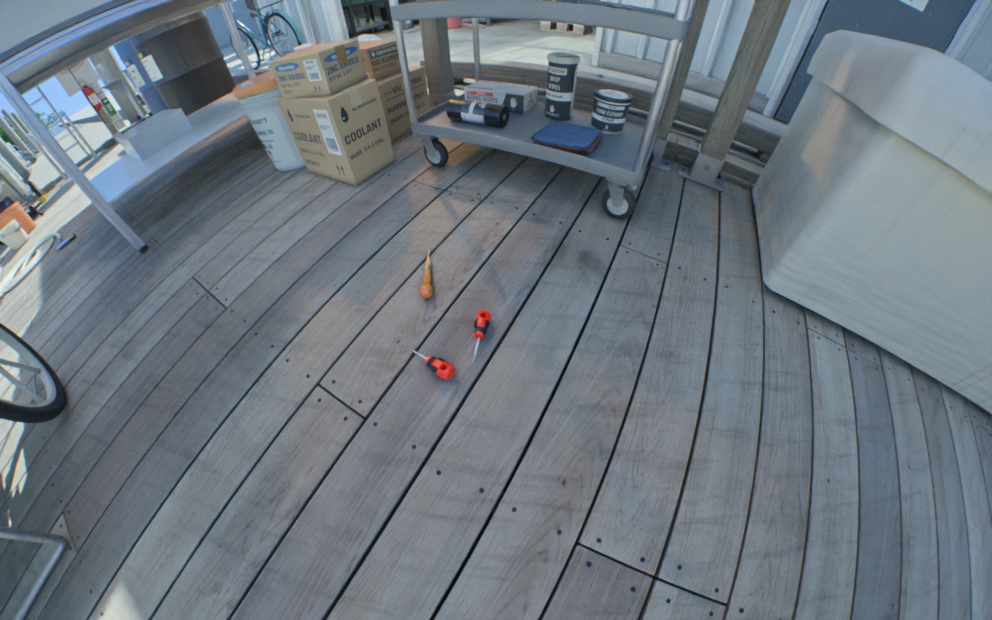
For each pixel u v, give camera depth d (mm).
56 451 453
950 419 459
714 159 924
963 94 194
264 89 836
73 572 315
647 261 771
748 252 802
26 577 274
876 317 538
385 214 900
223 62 1581
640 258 777
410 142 1194
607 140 862
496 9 548
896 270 445
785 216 656
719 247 817
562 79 834
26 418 363
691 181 1020
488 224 857
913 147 300
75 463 446
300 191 1019
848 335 629
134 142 856
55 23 334
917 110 255
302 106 819
